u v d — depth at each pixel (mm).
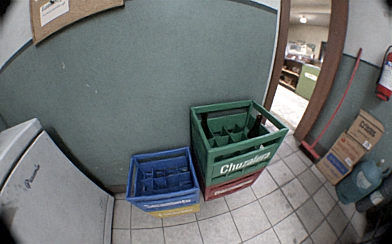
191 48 371
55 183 256
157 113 483
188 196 460
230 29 357
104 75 335
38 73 205
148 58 353
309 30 3580
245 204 725
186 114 523
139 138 531
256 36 388
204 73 437
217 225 615
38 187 162
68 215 248
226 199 775
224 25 344
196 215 681
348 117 631
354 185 387
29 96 217
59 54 221
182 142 617
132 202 389
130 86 388
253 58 444
